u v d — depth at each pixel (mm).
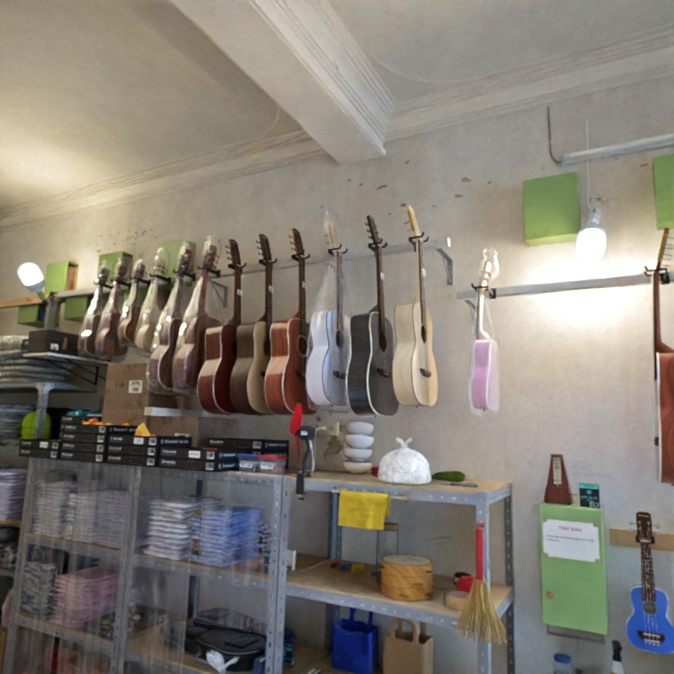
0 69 2917
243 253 3623
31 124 3445
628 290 2499
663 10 2371
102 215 4390
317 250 3348
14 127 3487
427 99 3031
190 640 2747
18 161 3940
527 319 2689
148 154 3776
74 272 4412
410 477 2294
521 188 2814
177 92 3066
